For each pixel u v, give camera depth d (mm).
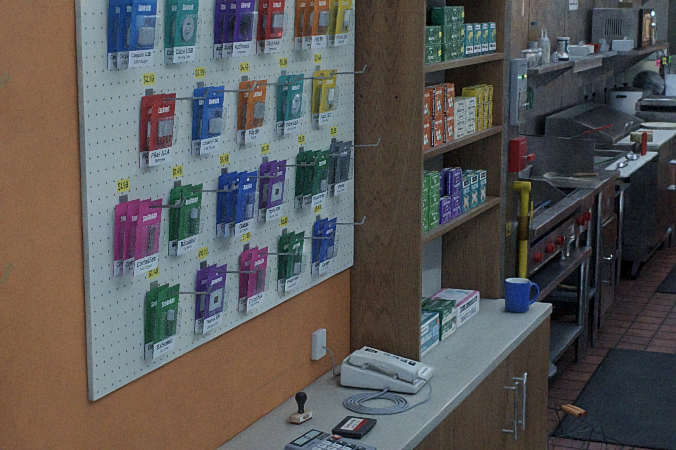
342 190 3384
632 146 8282
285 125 3021
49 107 2210
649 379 6429
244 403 3008
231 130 2816
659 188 8562
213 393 2858
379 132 3471
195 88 2653
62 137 2252
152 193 2523
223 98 2700
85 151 2297
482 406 3513
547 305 4192
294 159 3137
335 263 3431
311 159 3149
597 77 9817
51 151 2225
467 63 3763
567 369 6626
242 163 2877
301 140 3167
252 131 2861
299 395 3045
